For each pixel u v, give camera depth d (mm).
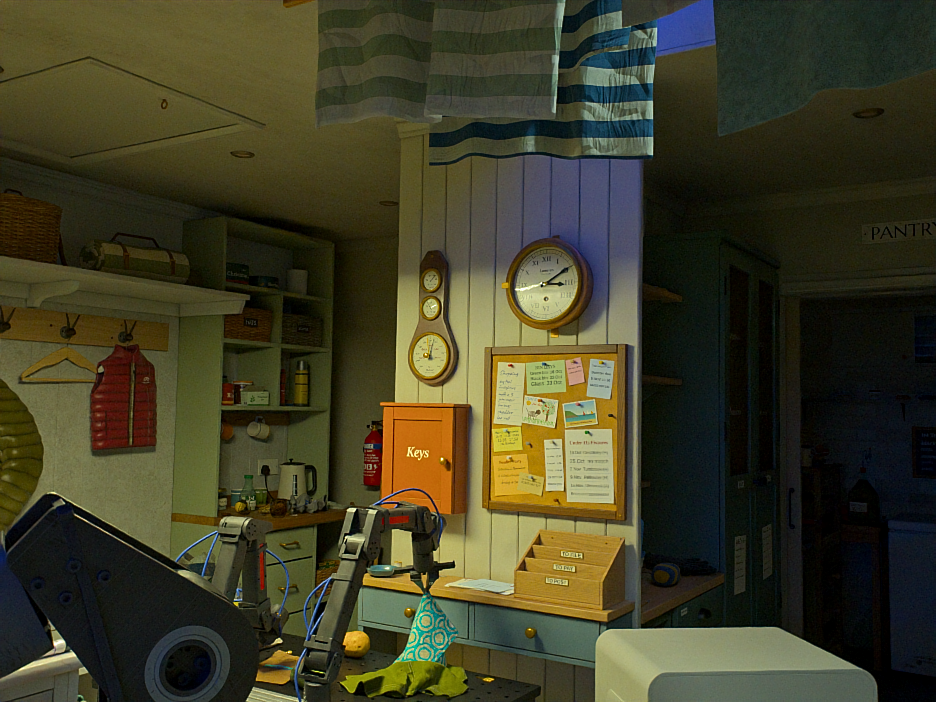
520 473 2741
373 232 5071
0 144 3432
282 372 4723
